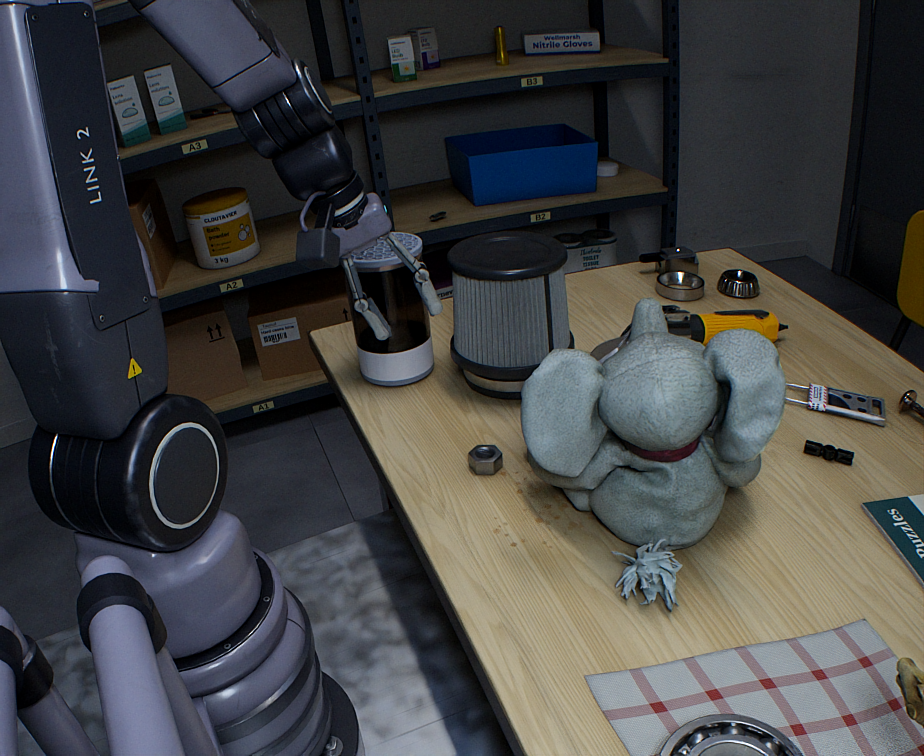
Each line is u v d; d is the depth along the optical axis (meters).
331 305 2.103
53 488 0.461
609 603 0.631
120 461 0.426
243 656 0.534
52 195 0.338
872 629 0.556
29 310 0.375
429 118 2.100
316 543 0.935
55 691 0.282
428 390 0.902
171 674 0.289
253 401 2.206
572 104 2.120
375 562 0.893
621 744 0.541
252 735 0.573
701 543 0.657
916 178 1.924
